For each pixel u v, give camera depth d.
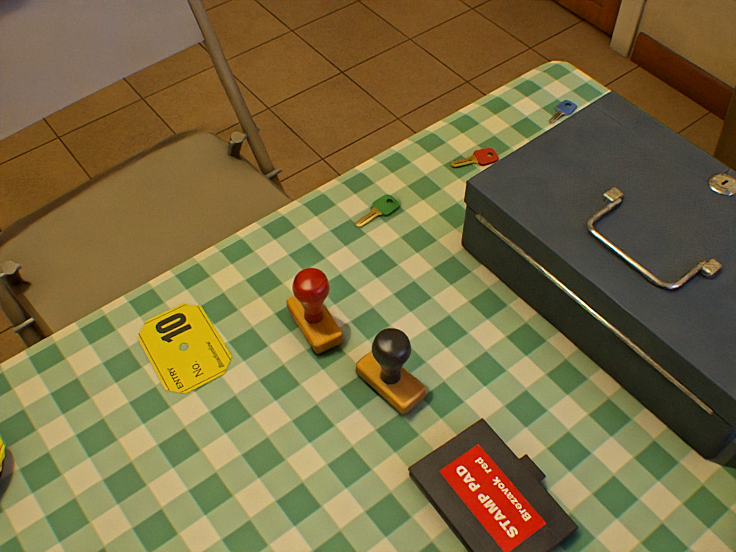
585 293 0.660
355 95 2.013
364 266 0.770
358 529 0.613
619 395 0.684
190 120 1.958
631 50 2.093
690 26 1.909
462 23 2.199
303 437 0.660
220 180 1.198
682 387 0.617
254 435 0.662
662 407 0.655
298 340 0.719
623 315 0.634
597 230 0.679
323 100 2.002
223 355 0.708
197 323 0.729
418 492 0.631
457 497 0.613
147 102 2.000
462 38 2.157
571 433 0.662
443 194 0.828
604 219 0.687
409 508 0.623
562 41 2.149
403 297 0.748
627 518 0.617
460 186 0.835
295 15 2.223
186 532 0.612
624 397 0.682
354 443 0.657
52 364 0.704
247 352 0.711
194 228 1.140
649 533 0.610
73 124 1.951
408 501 0.627
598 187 0.710
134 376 0.696
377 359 0.634
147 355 0.709
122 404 0.679
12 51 1.006
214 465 0.645
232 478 0.639
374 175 0.845
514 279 0.736
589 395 0.684
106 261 1.104
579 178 0.717
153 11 1.087
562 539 0.594
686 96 2.009
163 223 1.146
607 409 0.675
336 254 0.780
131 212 1.160
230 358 0.707
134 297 0.752
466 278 0.761
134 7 1.074
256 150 1.209
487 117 0.901
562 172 0.721
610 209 0.687
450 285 0.756
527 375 0.696
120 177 1.203
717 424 0.610
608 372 0.691
